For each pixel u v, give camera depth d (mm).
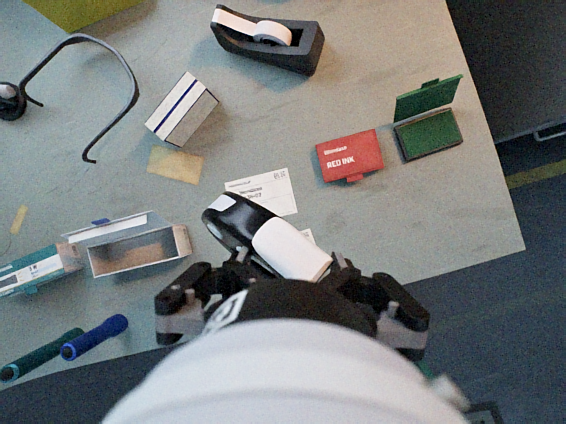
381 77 497
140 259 549
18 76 574
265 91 520
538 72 699
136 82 509
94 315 565
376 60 498
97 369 1446
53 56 516
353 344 75
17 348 587
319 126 510
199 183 536
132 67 546
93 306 565
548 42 663
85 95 558
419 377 78
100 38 553
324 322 101
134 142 549
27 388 1491
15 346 587
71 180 565
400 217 499
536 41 686
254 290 125
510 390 1233
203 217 292
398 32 492
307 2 508
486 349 1240
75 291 569
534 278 1213
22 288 529
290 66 491
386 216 501
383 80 497
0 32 574
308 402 51
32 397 1489
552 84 675
